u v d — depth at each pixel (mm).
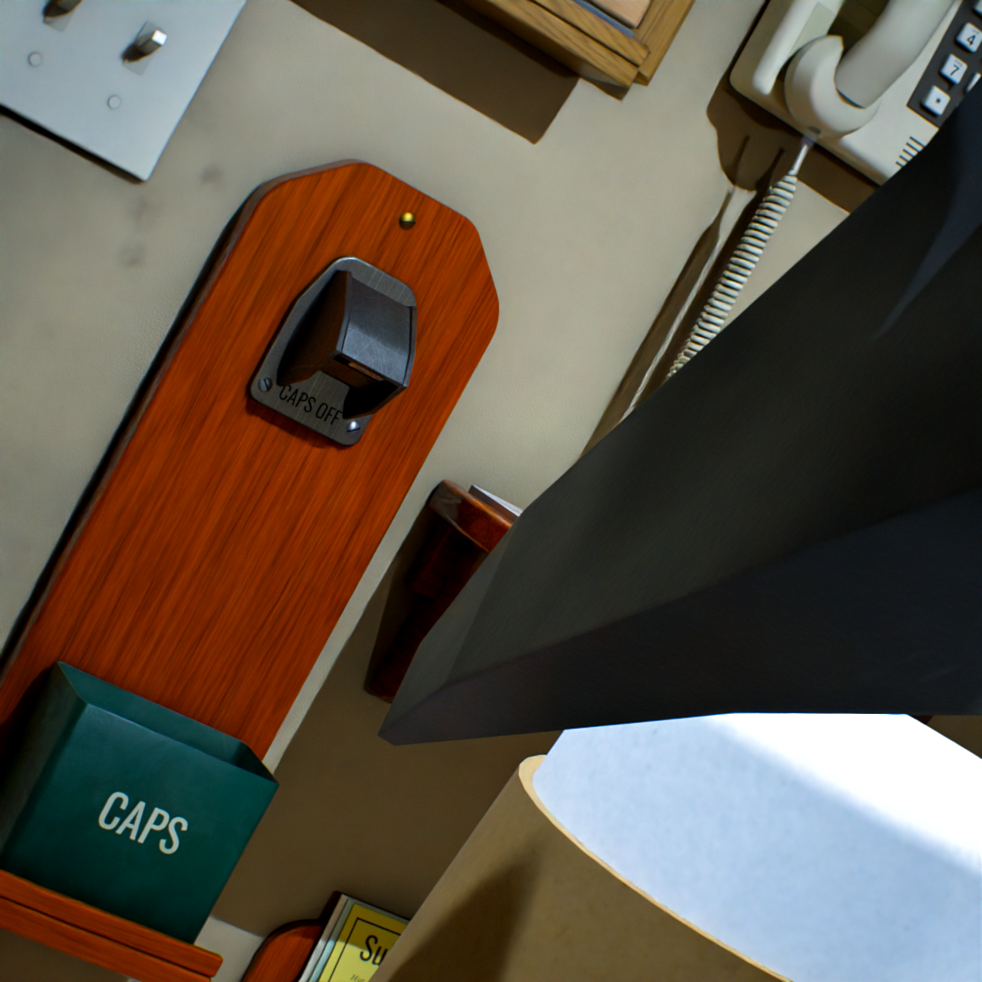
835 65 1221
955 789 188
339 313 1169
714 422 151
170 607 1215
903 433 123
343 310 1167
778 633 133
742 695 141
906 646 127
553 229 1259
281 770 1287
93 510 1186
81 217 1158
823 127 1237
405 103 1207
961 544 116
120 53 1136
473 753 1331
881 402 128
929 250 138
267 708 1252
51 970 1267
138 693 1221
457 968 184
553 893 180
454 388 1242
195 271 1189
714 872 175
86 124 1139
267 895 1306
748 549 131
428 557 1270
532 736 1343
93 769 1151
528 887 182
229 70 1166
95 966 1277
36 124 1132
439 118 1216
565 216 1260
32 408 1176
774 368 148
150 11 1135
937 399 122
